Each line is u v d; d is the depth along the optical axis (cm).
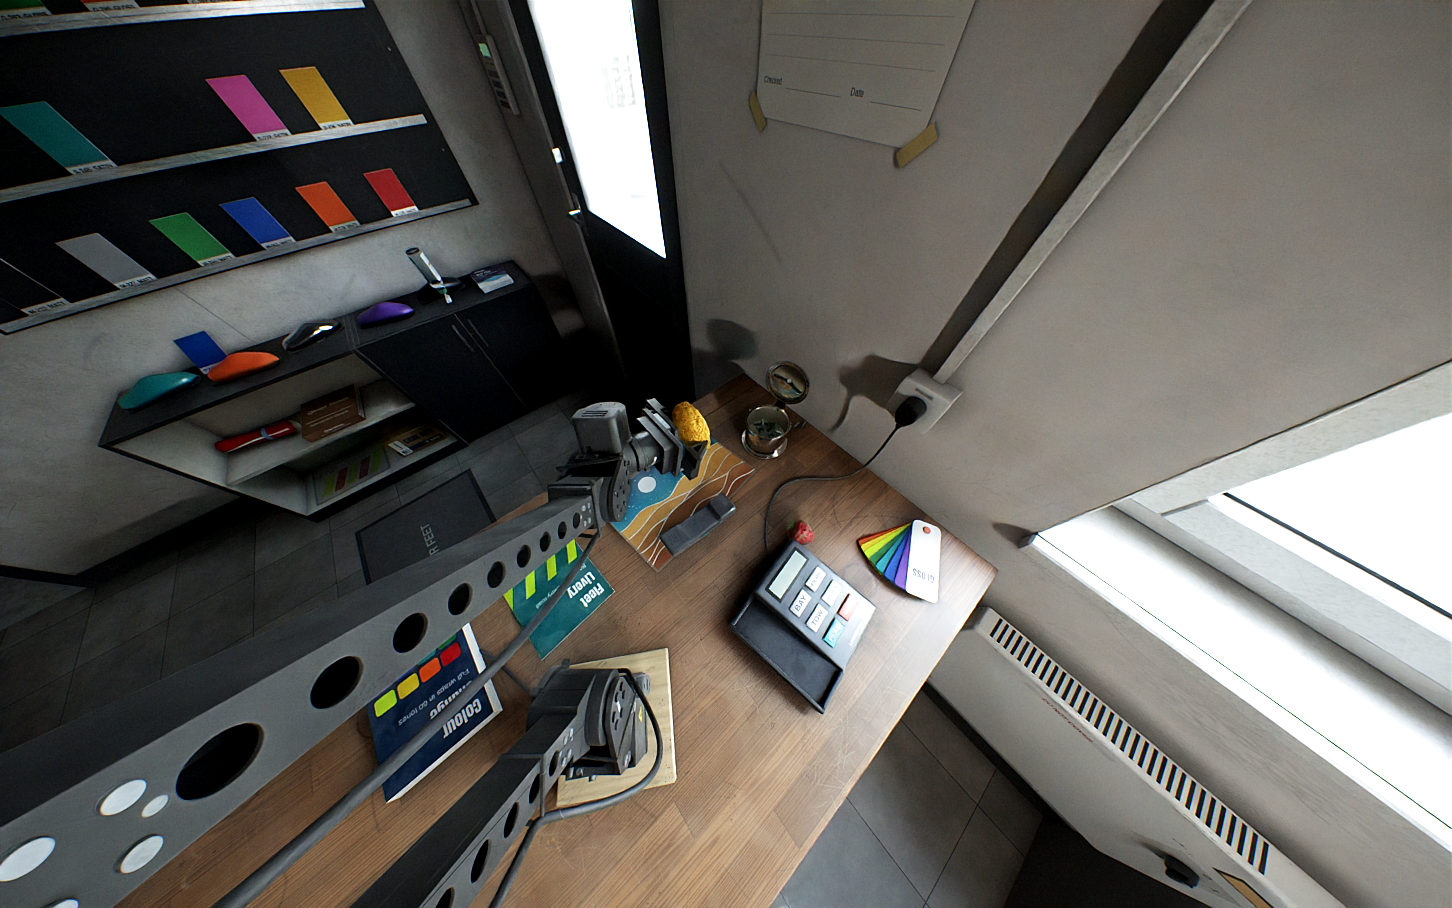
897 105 37.4
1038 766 72.8
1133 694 54.7
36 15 69.9
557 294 196.0
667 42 56.3
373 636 11.9
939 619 52.7
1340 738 37.2
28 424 105.5
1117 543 51.6
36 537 121.8
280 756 9.2
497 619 53.2
